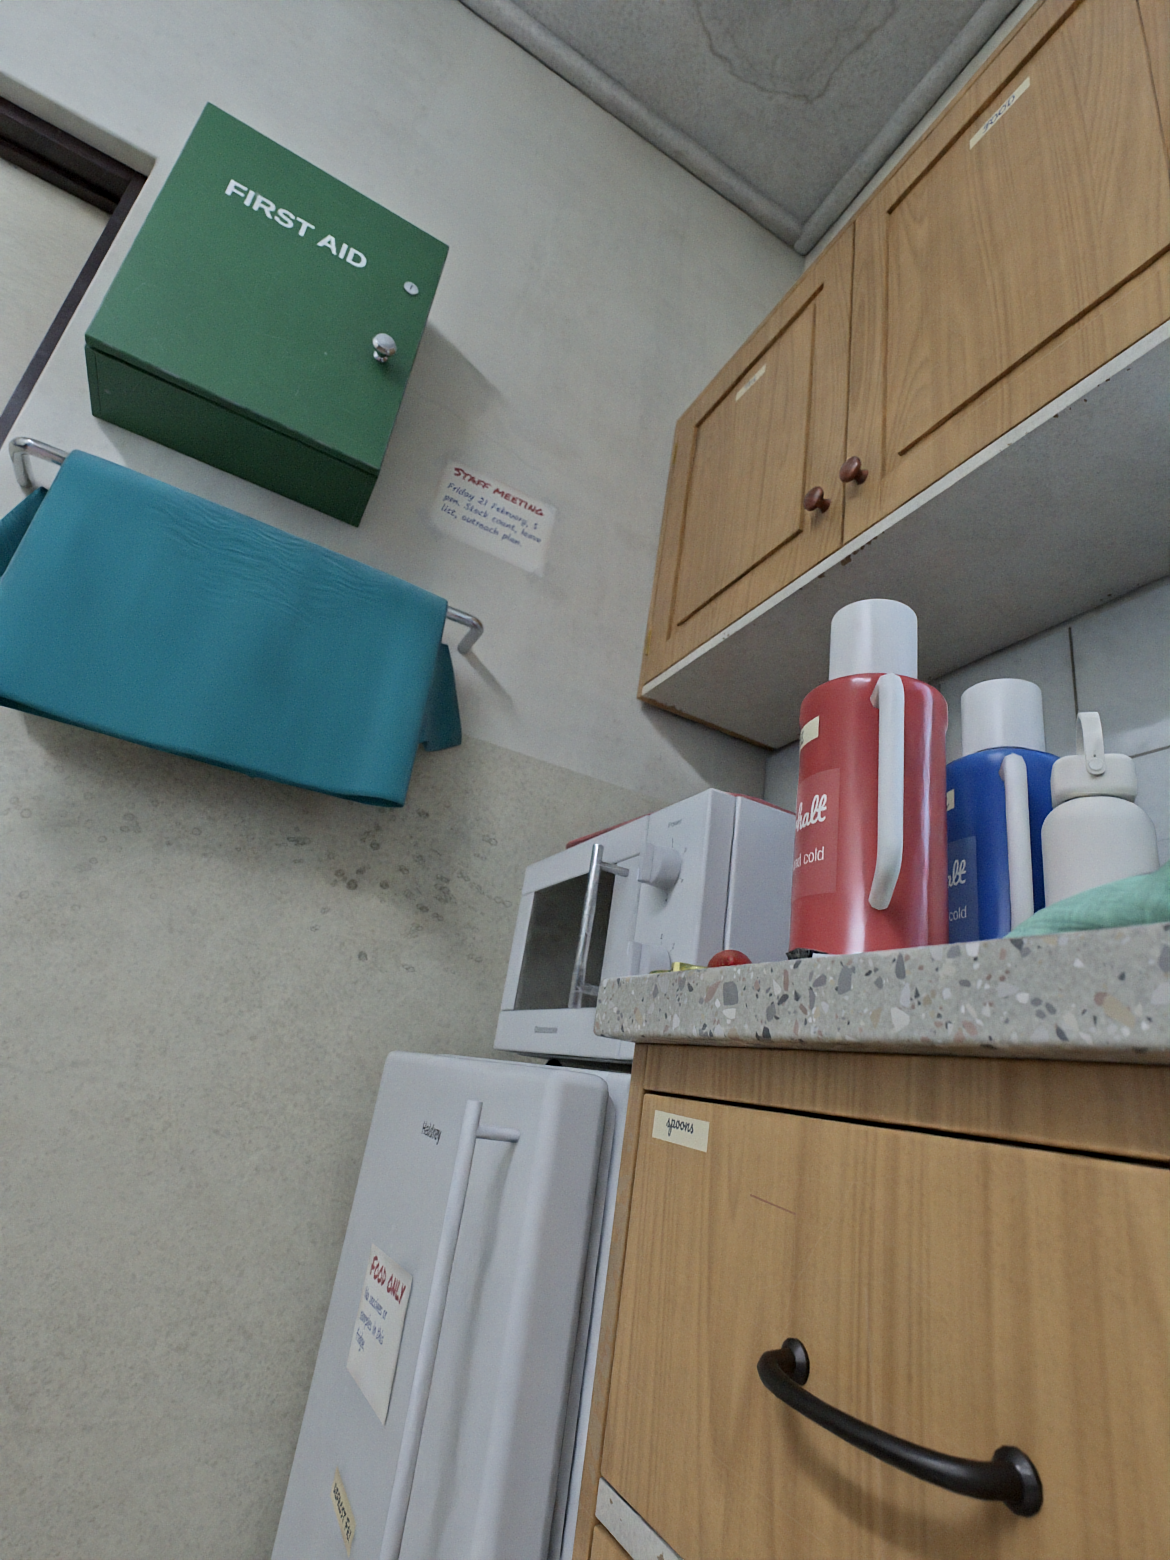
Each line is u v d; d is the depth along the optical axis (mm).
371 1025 1036
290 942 1014
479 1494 483
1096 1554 239
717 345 1749
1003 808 667
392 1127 860
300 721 989
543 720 1283
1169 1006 238
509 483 1372
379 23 1500
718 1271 415
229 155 1093
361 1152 992
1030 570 927
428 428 1319
